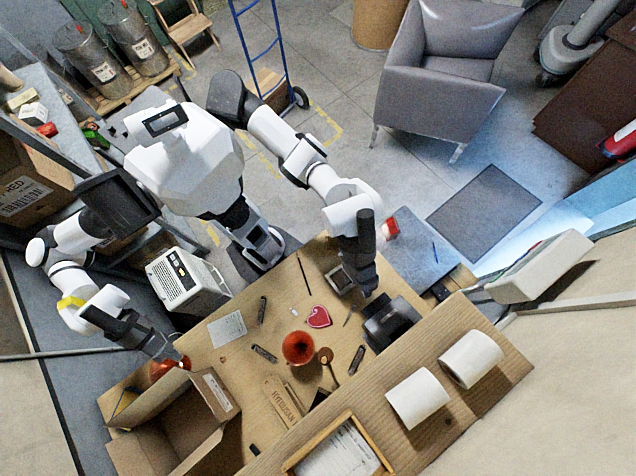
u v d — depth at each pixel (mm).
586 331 513
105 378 1092
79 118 2485
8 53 2252
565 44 2036
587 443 330
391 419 520
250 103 698
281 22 2795
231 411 865
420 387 477
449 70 1768
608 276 628
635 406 328
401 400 474
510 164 2068
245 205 1061
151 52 2433
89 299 705
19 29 2190
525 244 1869
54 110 1333
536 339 609
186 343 1015
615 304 509
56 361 960
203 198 727
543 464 345
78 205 1145
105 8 2216
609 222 1866
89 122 1772
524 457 373
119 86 2480
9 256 1077
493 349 480
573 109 1821
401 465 496
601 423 339
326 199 600
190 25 2533
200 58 2744
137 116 549
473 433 485
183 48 2566
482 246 1892
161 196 649
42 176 1005
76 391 951
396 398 480
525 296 697
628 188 1590
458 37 1713
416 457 498
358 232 516
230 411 860
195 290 1455
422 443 504
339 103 2402
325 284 1034
